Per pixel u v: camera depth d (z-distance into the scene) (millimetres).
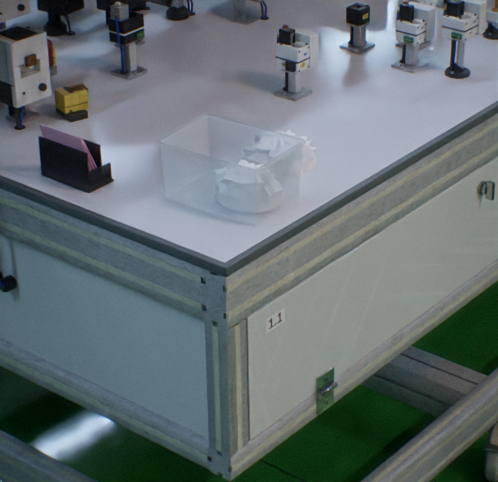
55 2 2540
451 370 2845
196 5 2719
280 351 2007
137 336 2041
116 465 2976
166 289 1938
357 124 2226
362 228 2079
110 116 2269
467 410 2726
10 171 2100
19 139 2198
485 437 3039
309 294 2023
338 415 3118
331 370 2122
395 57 2469
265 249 1899
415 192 2169
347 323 2126
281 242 1923
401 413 3120
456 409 2729
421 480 2639
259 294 1924
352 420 3101
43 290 2144
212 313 1897
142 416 2078
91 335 2110
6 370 3293
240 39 2557
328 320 2083
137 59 2481
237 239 1907
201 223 1948
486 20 2536
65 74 2426
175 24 2630
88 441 3050
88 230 1998
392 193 2118
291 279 1975
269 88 2358
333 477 2929
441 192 2238
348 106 2288
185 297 1919
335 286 2071
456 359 3302
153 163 2116
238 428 1978
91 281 2062
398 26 2397
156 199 2013
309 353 2068
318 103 2300
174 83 2383
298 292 2000
